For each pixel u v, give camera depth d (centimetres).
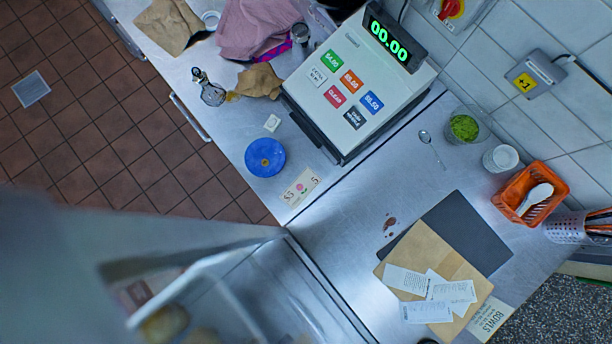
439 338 79.8
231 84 95.4
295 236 85.6
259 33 92.0
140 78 190.6
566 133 71.6
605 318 159.3
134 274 13.9
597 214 75.6
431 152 90.2
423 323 79.9
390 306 81.6
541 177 84.5
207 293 32.4
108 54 194.3
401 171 89.1
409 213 86.6
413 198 87.4
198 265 33.3
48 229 8.5
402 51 71.1
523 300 81.5
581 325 158.8
